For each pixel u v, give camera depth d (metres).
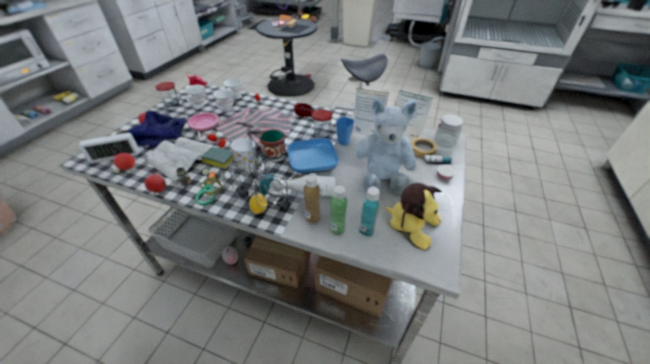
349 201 0.978
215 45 4.267
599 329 1.459
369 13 3.972
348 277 1.172
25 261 1.707
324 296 1.322
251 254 1.314
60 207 2.008
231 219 0.918
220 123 1.310
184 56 3.870
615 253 1.778
